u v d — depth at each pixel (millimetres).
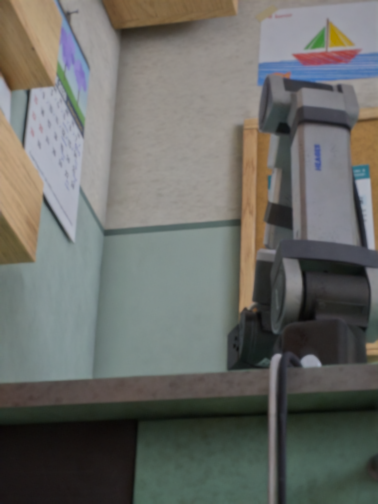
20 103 1613
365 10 2035
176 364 1812
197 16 2042
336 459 992
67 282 1750
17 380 1534
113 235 1938
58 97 1750
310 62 2010
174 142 1995
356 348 1127
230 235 1893
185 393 1009
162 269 1891
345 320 1142
